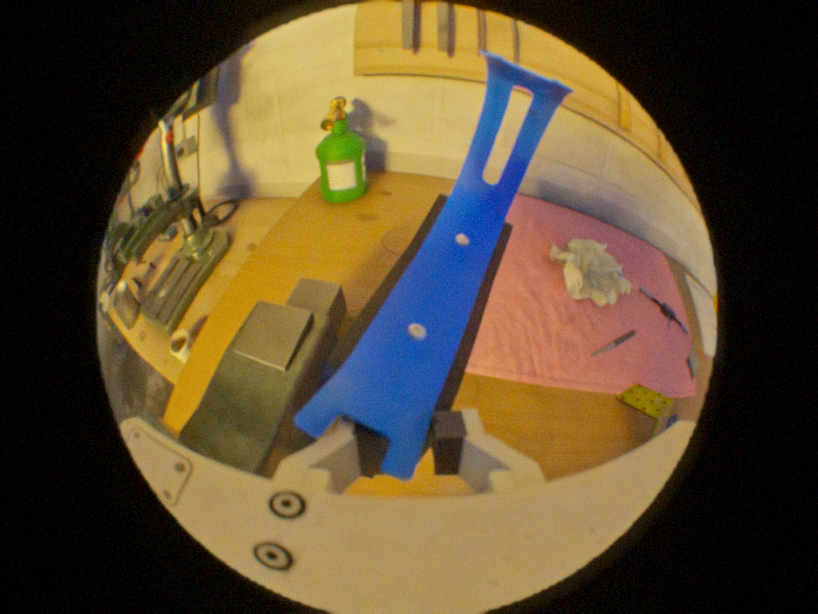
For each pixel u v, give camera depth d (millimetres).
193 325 480
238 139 599
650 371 318
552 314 385
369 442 80
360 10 227
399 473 67
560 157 490
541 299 401
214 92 334
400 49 347
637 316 385
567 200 569
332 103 399
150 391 1102
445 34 271
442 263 147
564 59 246
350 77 446
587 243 459
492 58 65
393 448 75
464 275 145
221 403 174
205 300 520
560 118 413
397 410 92
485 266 150
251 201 754
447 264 148
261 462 148
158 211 367
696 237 395
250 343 206
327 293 279
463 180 158
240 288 408
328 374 105
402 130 546
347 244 465
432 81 432
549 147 481
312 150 622
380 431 80
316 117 542
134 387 1078
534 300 399
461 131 517
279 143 611
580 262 421
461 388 322
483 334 364
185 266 538
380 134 564
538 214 540
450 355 115
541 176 547
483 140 137
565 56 234
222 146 618
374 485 254
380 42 334
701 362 305
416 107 493
